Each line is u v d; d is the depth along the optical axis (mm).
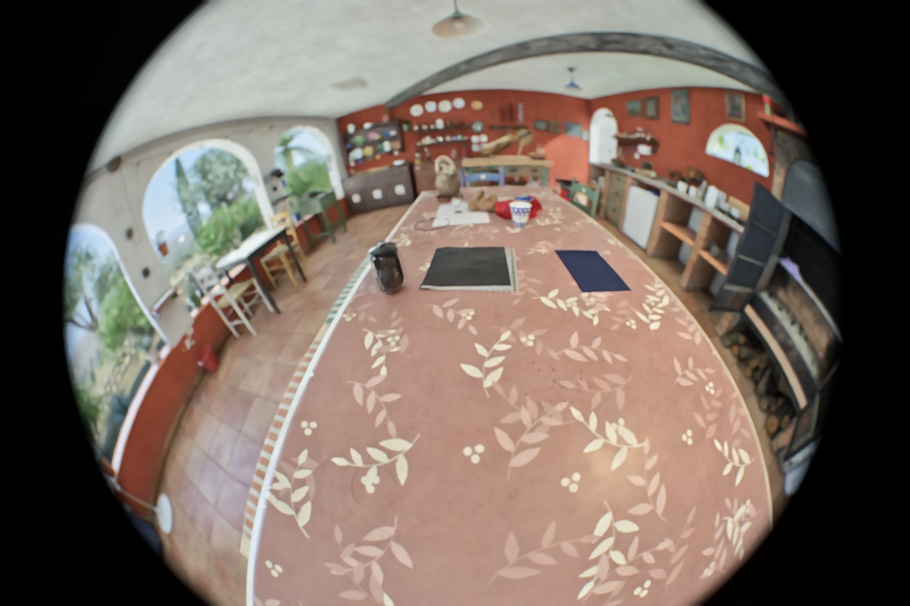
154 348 676
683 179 1384
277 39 407
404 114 3471
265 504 173
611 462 221
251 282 1619
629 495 169
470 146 3922
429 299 571
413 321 513
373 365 422
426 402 352
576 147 3655
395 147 3914
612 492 184
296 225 2886
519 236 826
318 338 922
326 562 126
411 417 332
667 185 1584
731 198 856
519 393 347
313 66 1045
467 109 3396
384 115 3460
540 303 516
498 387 361
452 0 528
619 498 172
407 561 149
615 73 1316
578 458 242
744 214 734
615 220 2731
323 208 2890
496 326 474
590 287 542
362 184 4091
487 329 470
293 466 245
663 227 1768
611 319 443
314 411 335
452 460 272
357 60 1257
